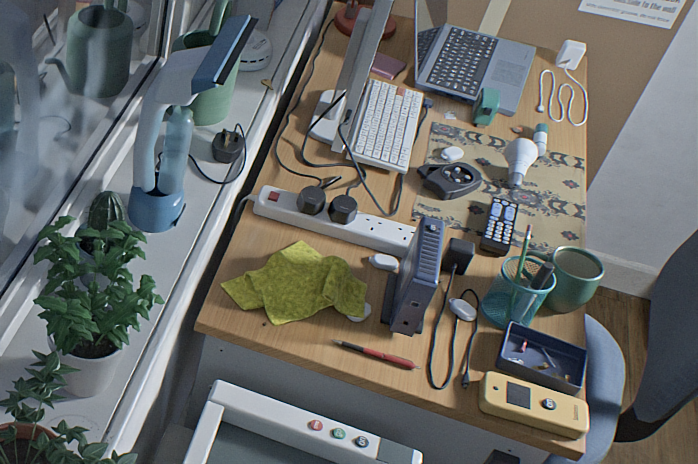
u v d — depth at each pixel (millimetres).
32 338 1147
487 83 1936
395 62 2000
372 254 1562
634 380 2293
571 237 1600
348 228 1567
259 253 1559
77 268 1014
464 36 2078
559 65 2010
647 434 1686
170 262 1253
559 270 1420
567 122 1861
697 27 2022
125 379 1102
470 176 1694
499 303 1478
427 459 1450
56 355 943
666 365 1445
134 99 1470
